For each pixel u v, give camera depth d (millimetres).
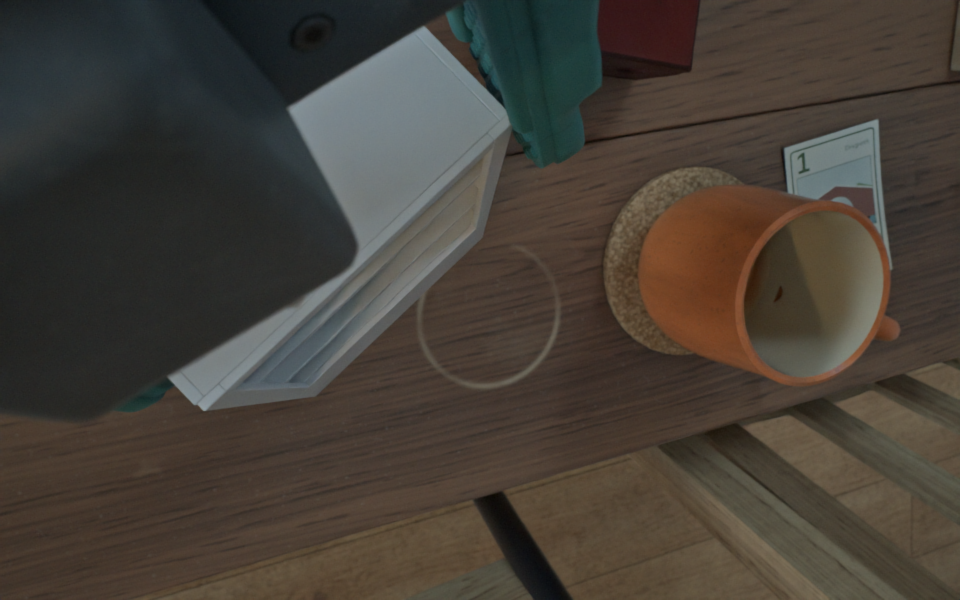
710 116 405
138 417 344
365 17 76
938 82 448
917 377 1497
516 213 381
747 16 400
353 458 380
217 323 67
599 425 421
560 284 397
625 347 416
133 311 58
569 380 410
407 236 179
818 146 427
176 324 63
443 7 81
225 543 368
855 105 432
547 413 409
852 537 514
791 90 417
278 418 364
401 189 149
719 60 400
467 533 1251
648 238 382
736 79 405
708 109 404
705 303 335
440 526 1233
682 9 332
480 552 1266
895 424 1503
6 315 50
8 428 328
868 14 423
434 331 380
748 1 398
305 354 205
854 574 449
